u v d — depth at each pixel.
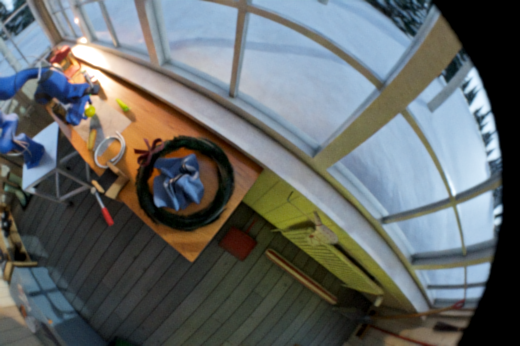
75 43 0.878
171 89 0.690
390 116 0.247
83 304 1.195
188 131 0.698
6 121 0.480
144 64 0.722
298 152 0.603
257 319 1.223
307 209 0.812
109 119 0.714
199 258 1.344
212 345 1.160
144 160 0.627
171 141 0.639
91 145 0.665
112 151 0.677
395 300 0.745
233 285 1.296
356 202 0.557
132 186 0.643
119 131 0.698
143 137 0.691
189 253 0.591
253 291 1.284
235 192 0.642
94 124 0.710
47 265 1.257
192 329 1.197
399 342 0.494
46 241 1.318
